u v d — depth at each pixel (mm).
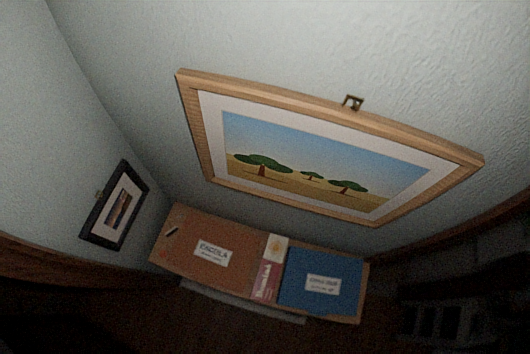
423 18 119
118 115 398
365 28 147
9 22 169
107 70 294
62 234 348
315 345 1539
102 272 471
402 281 1770
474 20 97
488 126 154
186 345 1562
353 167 285
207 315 1714
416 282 1603
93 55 274
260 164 360
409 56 149
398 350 1397
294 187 388
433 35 125
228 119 291
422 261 1646
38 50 226
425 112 183
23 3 175
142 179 600
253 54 206
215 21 187
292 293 589
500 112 135
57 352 881
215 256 652
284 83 223
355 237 532
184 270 628
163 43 226
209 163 409
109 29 227
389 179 278
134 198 568
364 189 320
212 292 1114
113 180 458
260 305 1074
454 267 1213
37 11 200
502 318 678
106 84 325
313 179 345
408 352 1363
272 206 520
